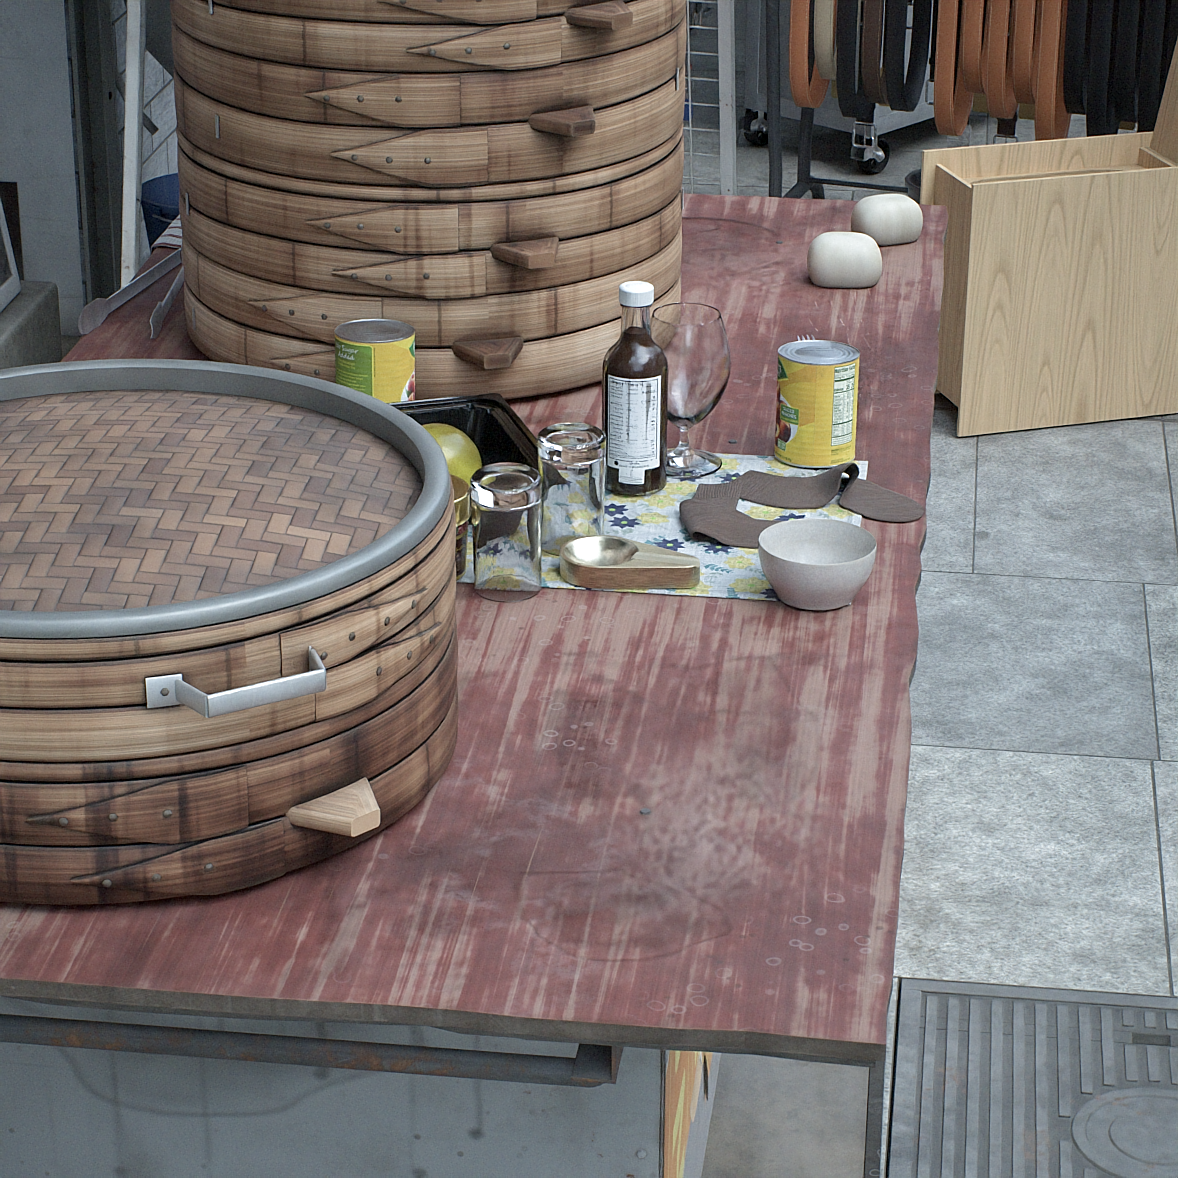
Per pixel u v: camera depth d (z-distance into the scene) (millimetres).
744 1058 3175
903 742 2331
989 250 4693
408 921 2082
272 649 2049
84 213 5137
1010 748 3835
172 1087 2357
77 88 5048
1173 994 3305
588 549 2628
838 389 2808
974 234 4675
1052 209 4697
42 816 2048
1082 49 5148
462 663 2455
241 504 2185
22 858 2067
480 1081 2318
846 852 2173
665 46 2975
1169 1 5252
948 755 3816
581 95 2892
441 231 2892
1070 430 4849
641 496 2774
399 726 2166
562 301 2965
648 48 2944
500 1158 2344
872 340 3172
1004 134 5593
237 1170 2381
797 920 2086
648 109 2969
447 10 2804
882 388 3041
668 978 2016
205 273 3042
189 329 3130
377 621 2104
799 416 2819
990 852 3589
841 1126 3062
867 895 2117
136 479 2212
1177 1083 3145
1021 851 3592
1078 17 5130
